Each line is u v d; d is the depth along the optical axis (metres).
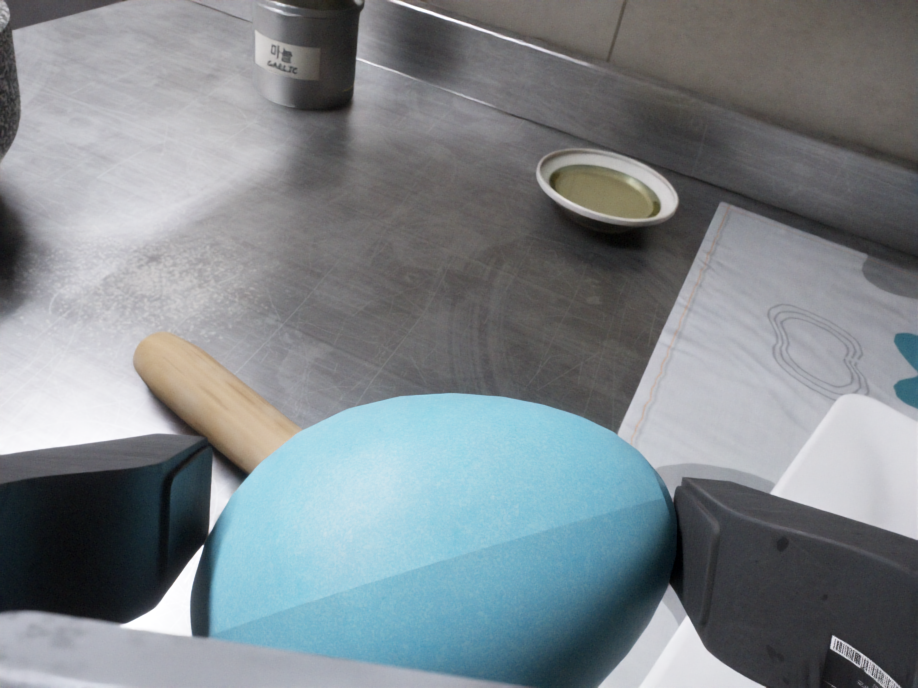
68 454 0.104
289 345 0.383
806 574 0.099
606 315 0.450
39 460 0.100
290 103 0.583
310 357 0.379
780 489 0.332
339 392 0.364
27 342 0.354
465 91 0.655
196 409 0.310
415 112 0.619
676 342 0.440
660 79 0.605
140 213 0.447
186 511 0.114
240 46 0.660
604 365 0.414
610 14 0.594
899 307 0.515
